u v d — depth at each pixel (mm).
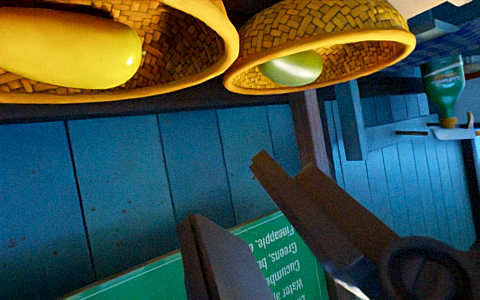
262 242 376
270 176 60
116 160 417
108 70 178
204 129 516
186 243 64
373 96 872
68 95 223
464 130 612
